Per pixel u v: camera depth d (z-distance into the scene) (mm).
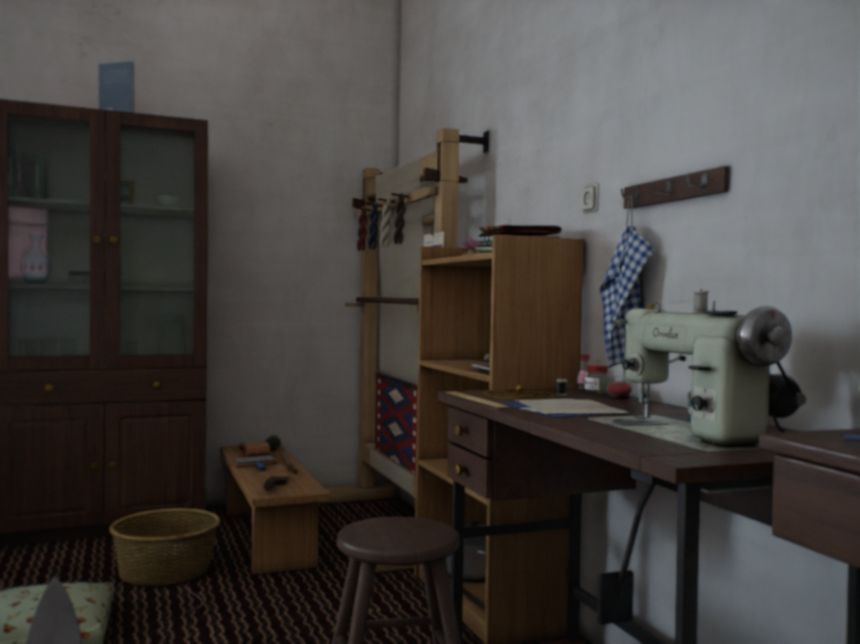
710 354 1399
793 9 1641
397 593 2690
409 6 3863
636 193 2105
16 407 3097
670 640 1996
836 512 1061
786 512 1140
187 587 2719
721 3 1838
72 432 3172
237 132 3730
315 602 2601
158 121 3245
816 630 1580
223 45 3693
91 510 3209
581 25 2399
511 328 2273
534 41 2674
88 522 3206
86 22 3481
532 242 2287
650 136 2078
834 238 1541
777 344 1316
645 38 2103
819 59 1579
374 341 3894
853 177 1503
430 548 1769
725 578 1814
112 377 3218
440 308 2838
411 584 2776
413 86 3804
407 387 3302
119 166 3198
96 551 3084
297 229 3850
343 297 3946
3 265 3062
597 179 2310
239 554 3067
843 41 1528
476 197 3110
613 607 1374
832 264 1545
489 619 2282
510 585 2303
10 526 3106
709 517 1863
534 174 2667
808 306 1597
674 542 1981
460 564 2137
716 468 1238
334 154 3903
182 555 2732
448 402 2064
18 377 3095
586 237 2363
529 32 2708
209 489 3744
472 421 1950
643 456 1297
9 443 3096
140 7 3558
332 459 3957
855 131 1500
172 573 2730
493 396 2033
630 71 2163
